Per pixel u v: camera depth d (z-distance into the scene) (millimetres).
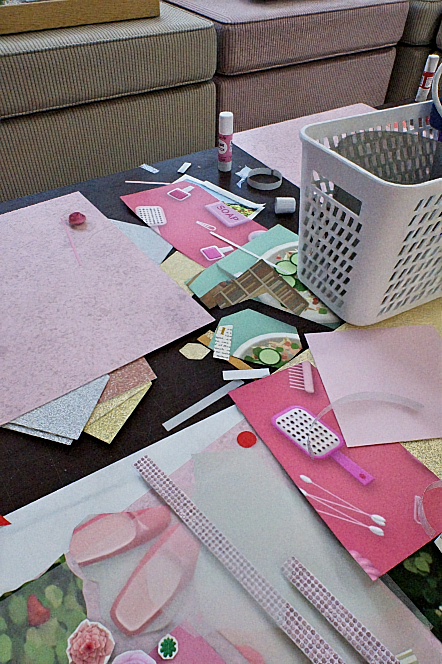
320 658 256
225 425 370
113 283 491
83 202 607
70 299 472
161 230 565
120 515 315
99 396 386
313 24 1457
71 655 257
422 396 387
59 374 403
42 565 293
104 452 356
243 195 632
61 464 348
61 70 1152
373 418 370
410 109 464
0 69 1082
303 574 289
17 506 325
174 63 1294
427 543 308
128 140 1373
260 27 1371
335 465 340
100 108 1279
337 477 333
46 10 1154
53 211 590
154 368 415
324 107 1706
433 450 350
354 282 417
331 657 257
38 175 1291
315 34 1482
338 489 326
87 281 493
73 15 1192
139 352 423
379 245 379
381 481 331
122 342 431
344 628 268
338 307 453
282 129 787
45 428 363
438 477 334
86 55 1163
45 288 484
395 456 346
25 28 1153
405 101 894
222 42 1359
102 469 345
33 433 362
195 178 662
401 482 330
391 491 325
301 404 381
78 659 256
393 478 332
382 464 341
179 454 353
